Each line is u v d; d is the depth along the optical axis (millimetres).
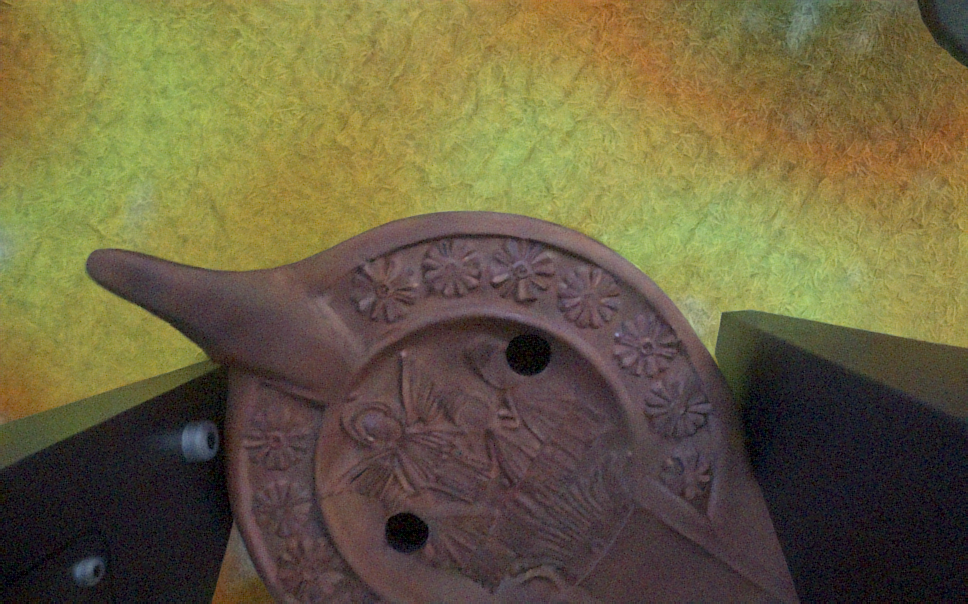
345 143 136
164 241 138
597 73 134
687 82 135
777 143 136
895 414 69
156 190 137
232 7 133
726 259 139
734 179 137
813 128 136
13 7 132
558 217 137
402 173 137
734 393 123
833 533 87
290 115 135
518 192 137
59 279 139
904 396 67
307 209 137
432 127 136
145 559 93
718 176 137
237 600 147
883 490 73
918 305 140
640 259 138
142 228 138
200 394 111
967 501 59
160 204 137
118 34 133
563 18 133
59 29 133
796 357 93
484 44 133
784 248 138
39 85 135
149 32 133
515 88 134
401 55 134
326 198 137
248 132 136
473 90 134
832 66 134
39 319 140
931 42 134
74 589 79
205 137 136
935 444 62
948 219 138
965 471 59
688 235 138
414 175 137
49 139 136
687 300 140
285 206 137
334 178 137
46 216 138
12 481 72
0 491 70
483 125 135
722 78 135
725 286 139
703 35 134
